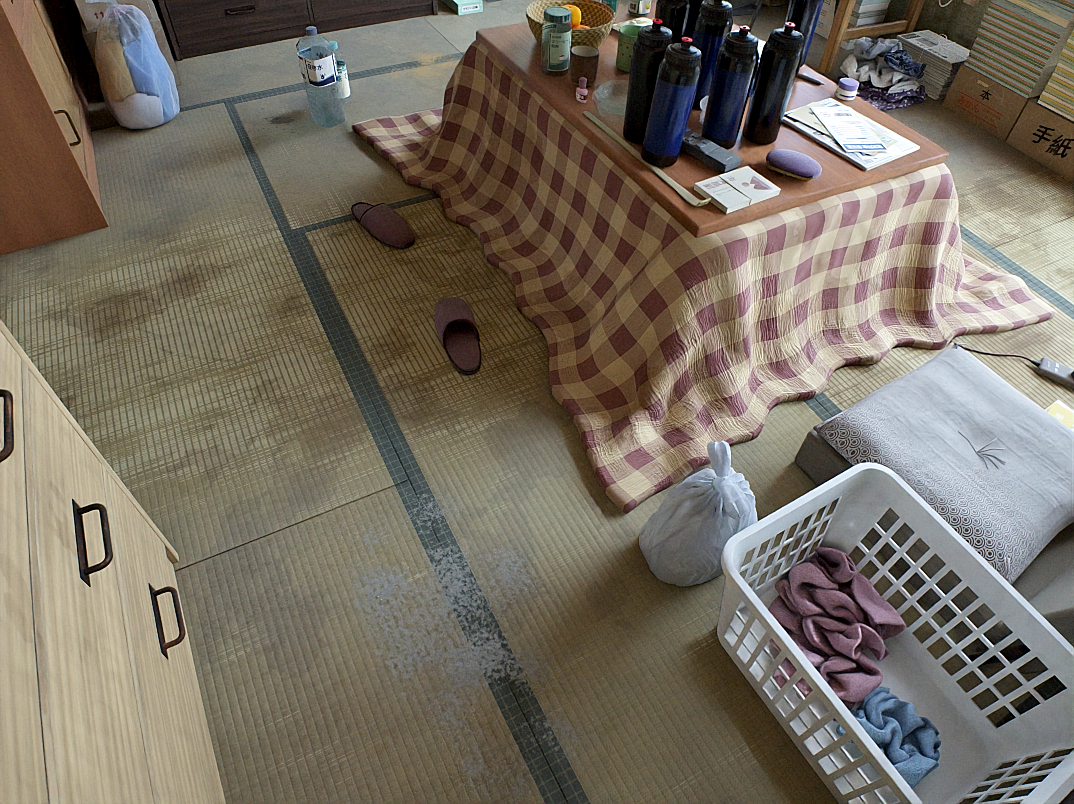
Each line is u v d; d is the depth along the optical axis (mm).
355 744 1036
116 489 1004
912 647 1144
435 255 1824
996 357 1656
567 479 1374
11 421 628
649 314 1415
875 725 1055
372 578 1218
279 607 1174
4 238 1742
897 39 2639
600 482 1361
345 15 2749
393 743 1040
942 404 1324
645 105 1419
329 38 2734
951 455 1246
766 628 930
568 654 1143
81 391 1472
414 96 2416
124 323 1615
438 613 1177
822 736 1064
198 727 952
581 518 1316
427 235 1880
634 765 1033
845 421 1291
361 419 1452
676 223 1357
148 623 917
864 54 2492
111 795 611
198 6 2470
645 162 1439
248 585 1198
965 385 1360
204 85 2436
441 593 1205
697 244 1334
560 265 1729
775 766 1037
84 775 577
